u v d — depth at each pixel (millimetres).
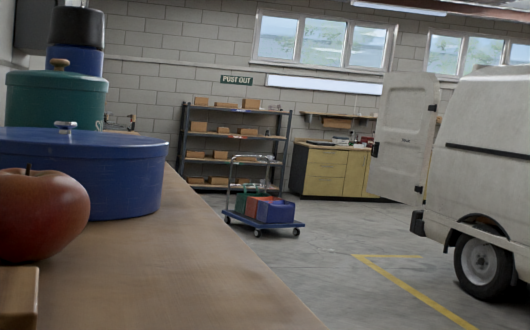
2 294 269
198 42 8174
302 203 7949
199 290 332
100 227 465
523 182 3906
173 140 8319
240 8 8226
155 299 312
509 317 3984
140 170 504
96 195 479
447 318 3870
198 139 8396
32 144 457
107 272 352
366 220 7082
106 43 7909
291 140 8706
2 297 265
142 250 407
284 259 5023
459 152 4620
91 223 477
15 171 365
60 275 340
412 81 5350
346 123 8715
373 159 5823
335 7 8526
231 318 294
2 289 275
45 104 692
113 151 479
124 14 7899
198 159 7954
